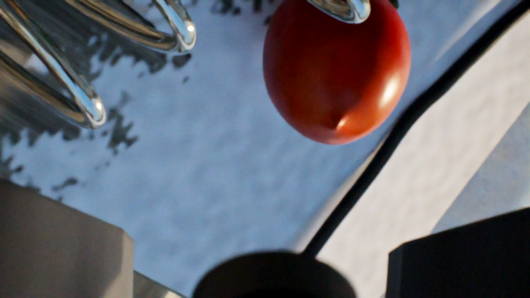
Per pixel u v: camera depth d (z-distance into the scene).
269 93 0.493
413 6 0.581
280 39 0.485
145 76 0.497
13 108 0.464
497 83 0.655
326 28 0.476
